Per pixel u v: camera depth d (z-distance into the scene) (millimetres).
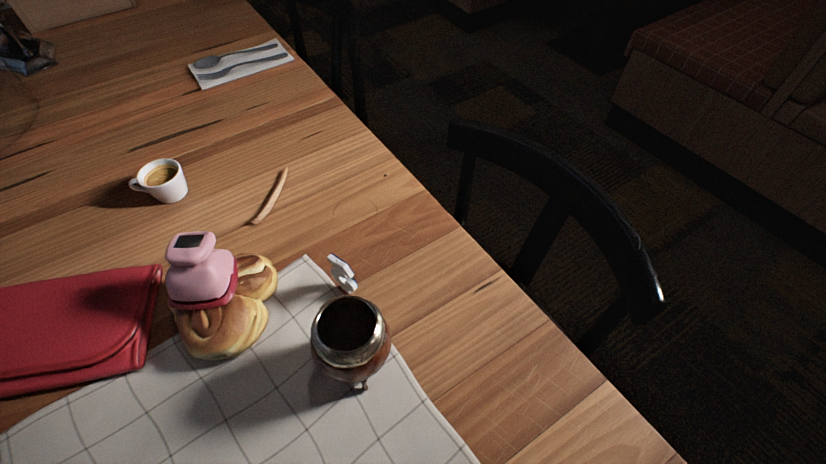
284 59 934
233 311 504
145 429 473
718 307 1362
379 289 579
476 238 975
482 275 590
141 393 497
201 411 484
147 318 547
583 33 2418
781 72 1291
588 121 1947
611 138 1872
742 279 1424
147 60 948
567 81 2144
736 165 1523
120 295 546
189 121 811
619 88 1777
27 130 801
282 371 511
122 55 962
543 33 2441
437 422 473
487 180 1726
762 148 1428
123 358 502
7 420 482
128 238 640
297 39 1357
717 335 1304
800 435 1129
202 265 490
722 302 1373
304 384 501
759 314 1345
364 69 2240
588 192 691
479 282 583
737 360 1255
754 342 1288
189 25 1044
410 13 2614
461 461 448
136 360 502
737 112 1442
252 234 641
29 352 497
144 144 772
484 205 1643
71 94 872
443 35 2444
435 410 480
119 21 1062
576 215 730
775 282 1415
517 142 762
